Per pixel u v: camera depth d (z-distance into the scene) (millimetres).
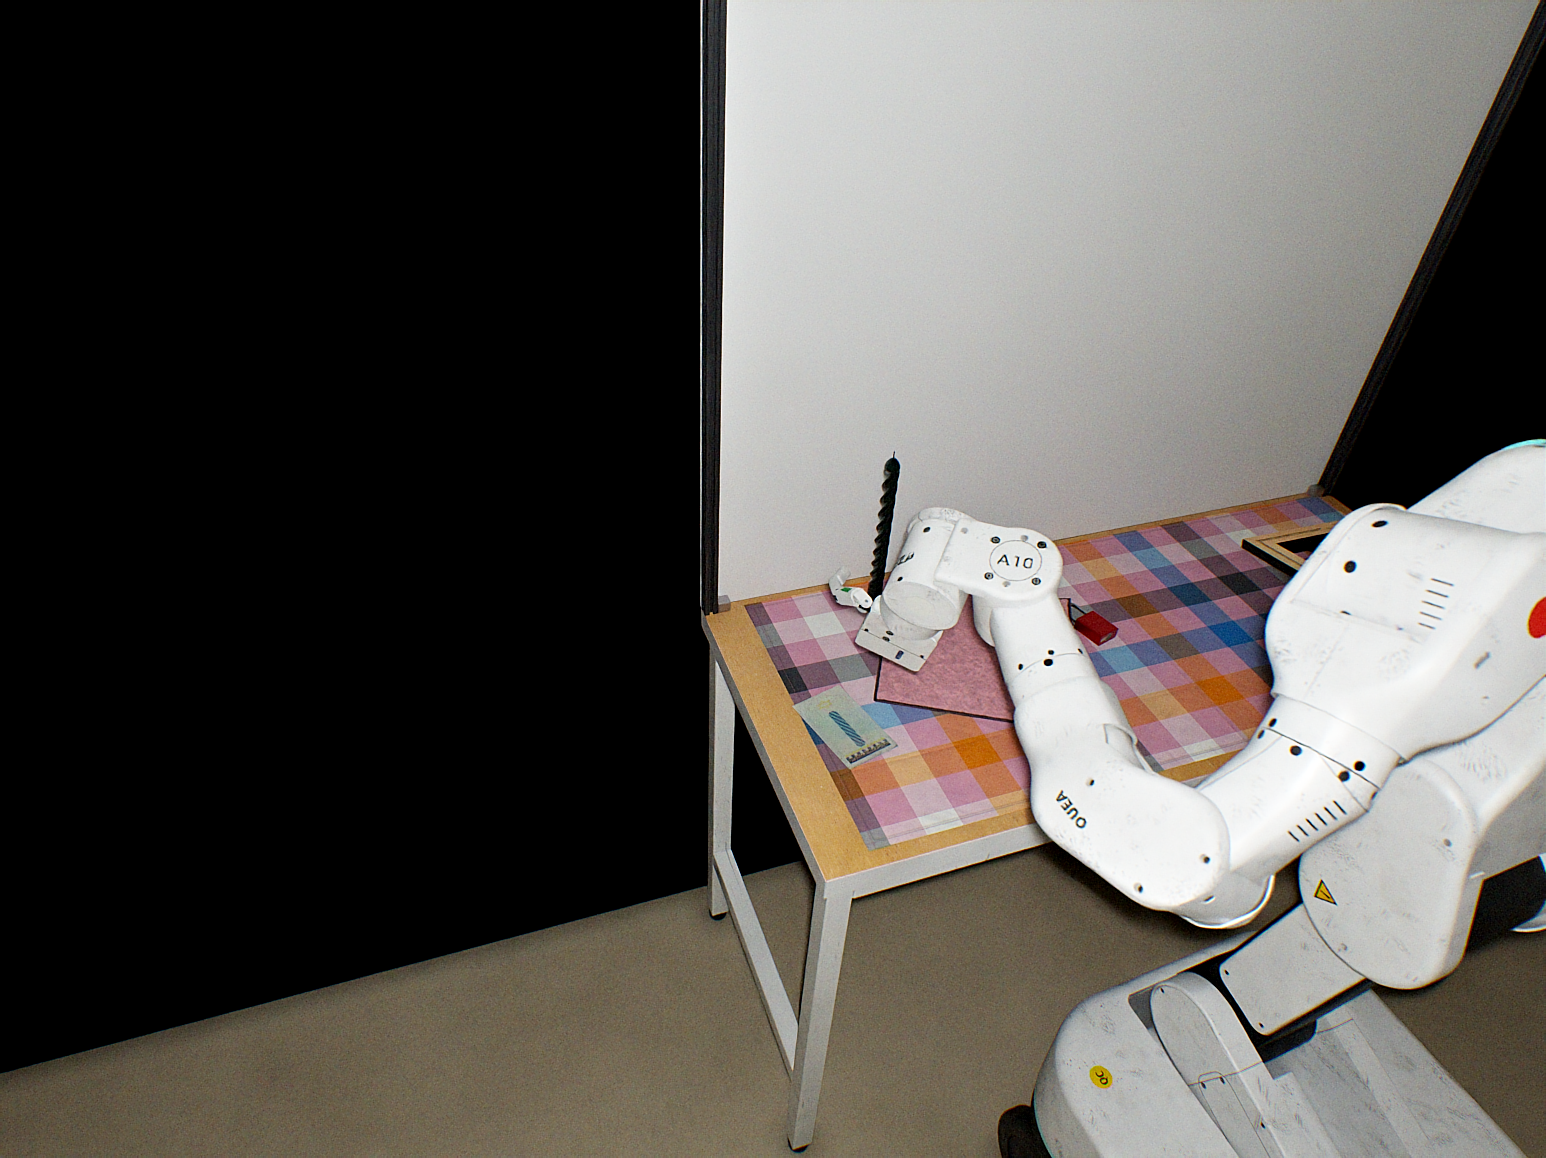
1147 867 707
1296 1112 1329
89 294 993
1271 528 1680
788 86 1054
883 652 1108
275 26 911
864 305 1245
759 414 1292
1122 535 1647
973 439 1439
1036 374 1404
